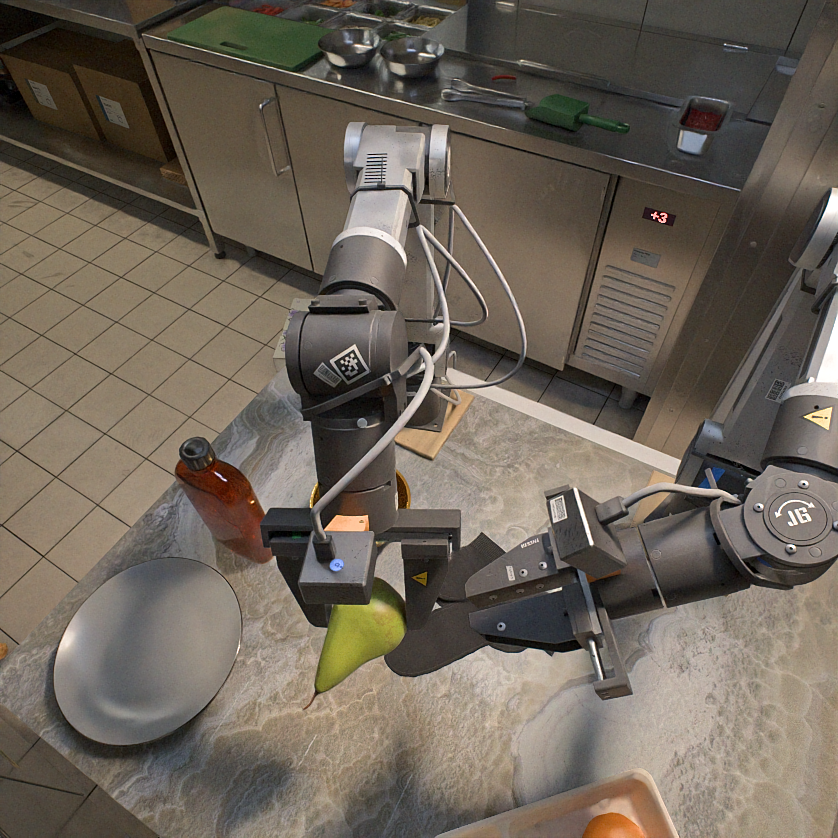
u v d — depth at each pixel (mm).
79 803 1158
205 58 1785
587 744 627
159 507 816
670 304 1585
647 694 655
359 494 411
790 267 976
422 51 1654
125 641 698
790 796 594
